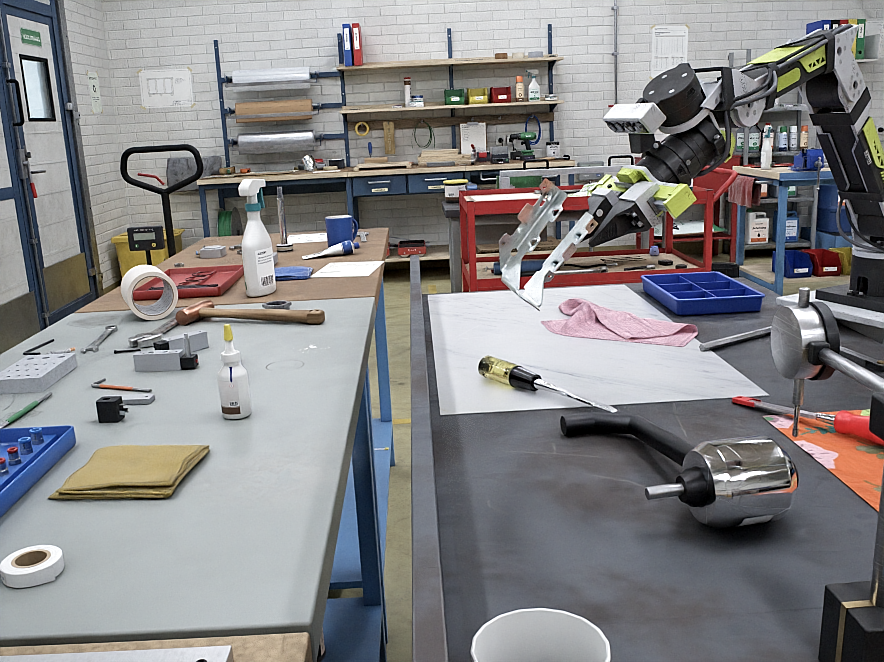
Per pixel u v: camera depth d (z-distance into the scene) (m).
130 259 6.479
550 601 0.589
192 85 6.770
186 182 3.500
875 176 1.174
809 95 1.126
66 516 0.801
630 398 0.998
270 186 6.943
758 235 6.897
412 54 6.782
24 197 5.118
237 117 6.609
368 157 6.972
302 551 0.716
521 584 0.613
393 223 7.117
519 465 0.825
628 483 0.772
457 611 0.583
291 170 6.781
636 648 0.532
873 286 1.273
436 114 6.908
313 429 1.006
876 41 6.648
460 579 0.624
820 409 0.933
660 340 1.239
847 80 1.084
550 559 0.646
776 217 6.919
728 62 6.895
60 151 5.702
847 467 0.777
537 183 6.307
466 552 0.663
